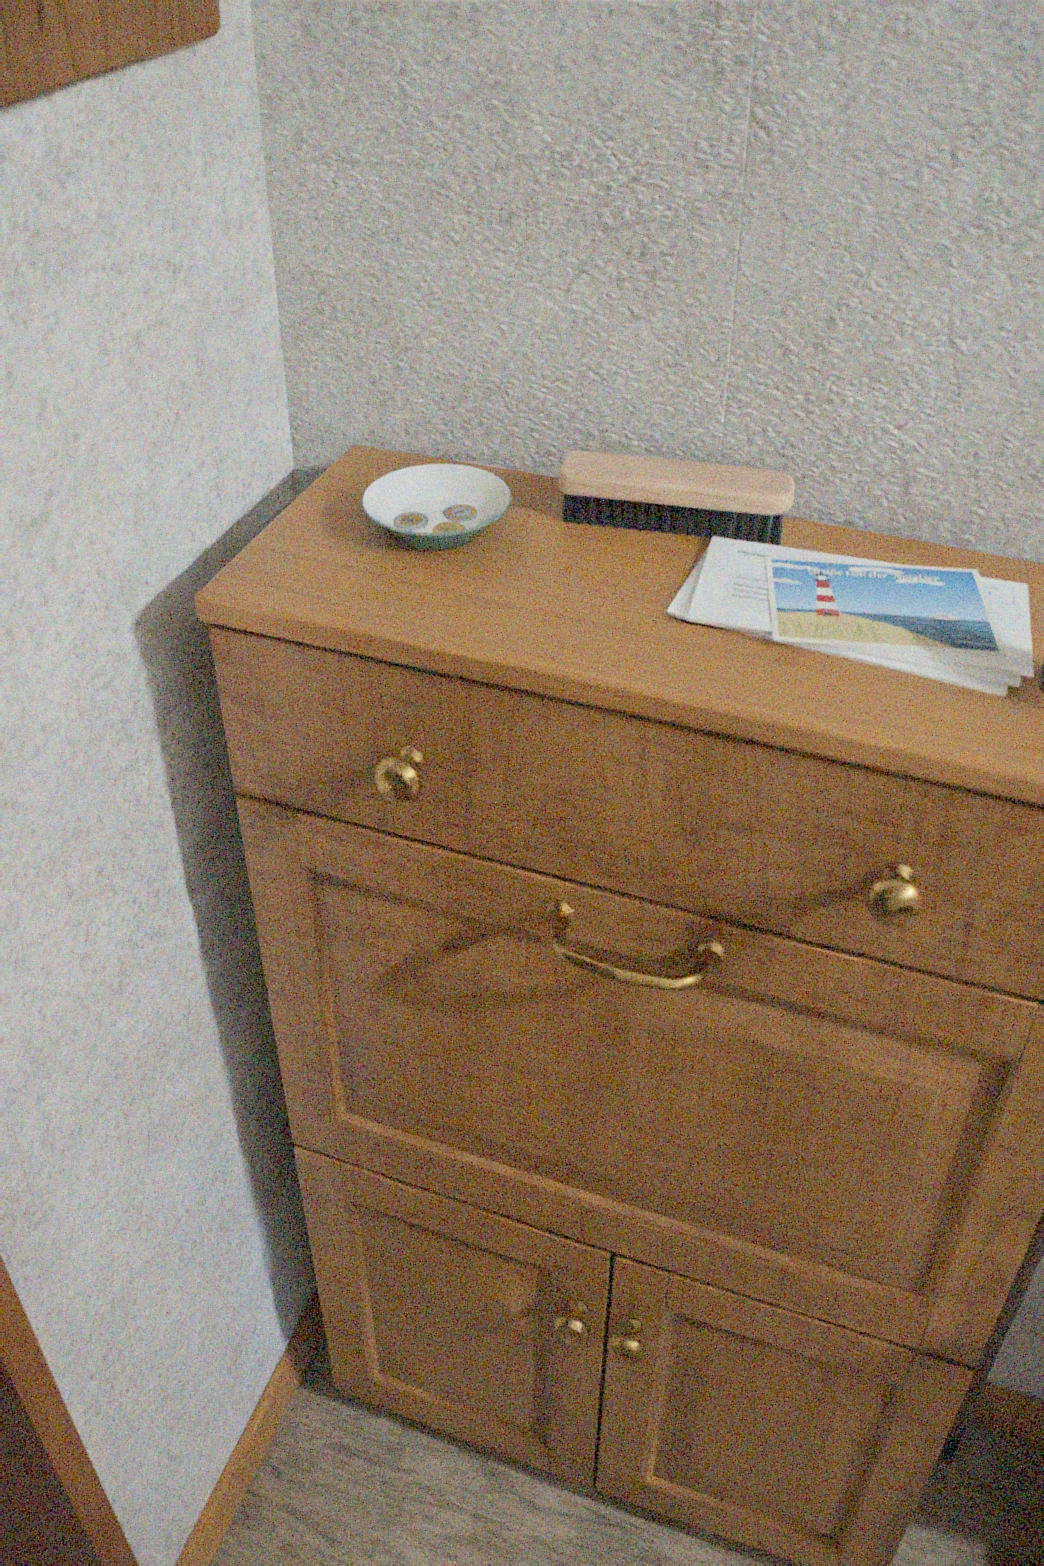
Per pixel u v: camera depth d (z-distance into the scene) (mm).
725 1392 1181
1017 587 862
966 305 843
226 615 869
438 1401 1402
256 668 891
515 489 988
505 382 998
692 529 927
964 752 731
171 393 918
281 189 975
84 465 841
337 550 916
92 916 956
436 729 862
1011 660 793
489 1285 1223
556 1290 1184
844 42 782
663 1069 966
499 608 854
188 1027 1132
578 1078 1007
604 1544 1395
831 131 815
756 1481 1252
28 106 718
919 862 780
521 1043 1009
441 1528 1410
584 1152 1056
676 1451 1280
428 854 930
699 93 831
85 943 954
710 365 932
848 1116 923
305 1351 1537
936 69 772
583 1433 1317
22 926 876
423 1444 1484
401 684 852
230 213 940
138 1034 1052
